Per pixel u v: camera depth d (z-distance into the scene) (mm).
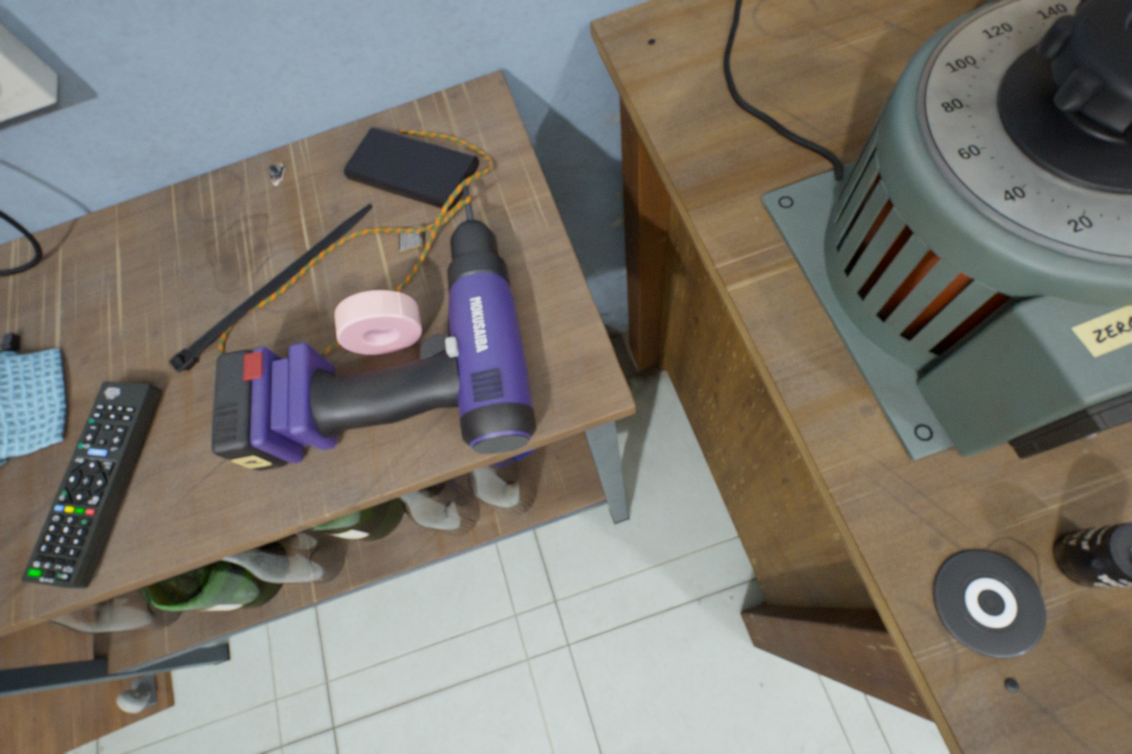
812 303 478
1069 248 302
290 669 1226
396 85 638
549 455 1004
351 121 660
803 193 509
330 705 1191
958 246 331
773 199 511
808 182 513
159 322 578
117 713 1218
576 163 835
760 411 743
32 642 1295
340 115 649
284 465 499
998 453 419
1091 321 311
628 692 1133
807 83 559
